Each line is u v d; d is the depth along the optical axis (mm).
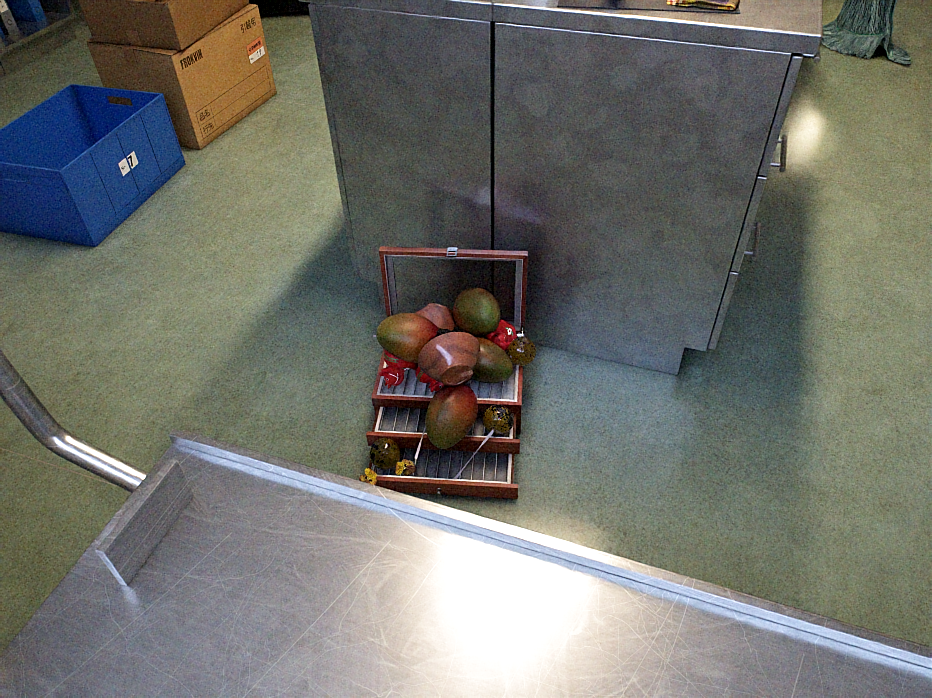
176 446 661
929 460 1603
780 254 2159
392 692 499
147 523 568
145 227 2344
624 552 1457
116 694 503
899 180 2440
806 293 2026
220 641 528
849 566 1423
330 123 1653
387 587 556
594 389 1781
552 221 1624
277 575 565
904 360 1828
